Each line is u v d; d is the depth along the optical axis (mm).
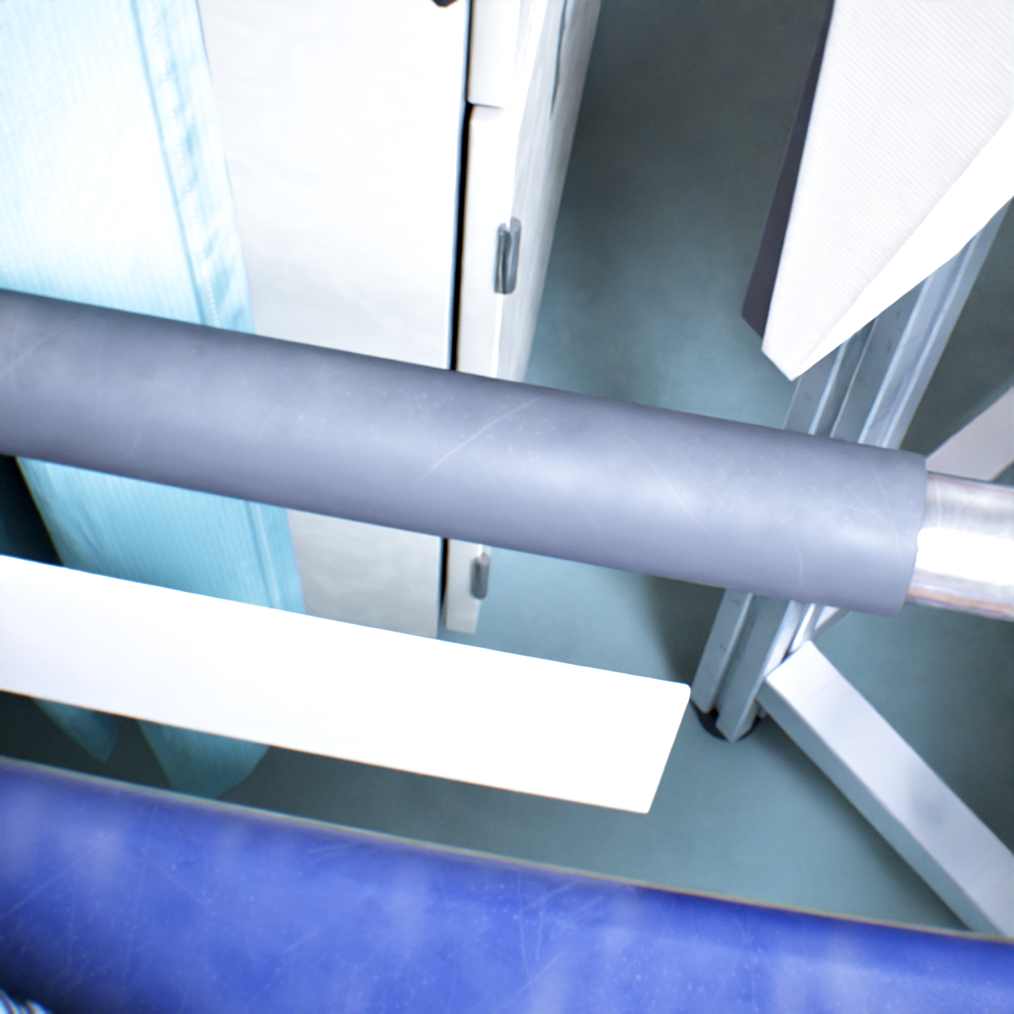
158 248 603
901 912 1329
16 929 491
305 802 1321
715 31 1604
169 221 599
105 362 398
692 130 1563
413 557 1165
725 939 510
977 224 99
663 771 1354
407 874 510
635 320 1491
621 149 1550
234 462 400
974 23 70
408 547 1154
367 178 843
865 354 920
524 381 1462
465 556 1174
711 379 1477
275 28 765
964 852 1207
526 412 404
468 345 967
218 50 781
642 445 402
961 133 75
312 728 551
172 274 619
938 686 1397
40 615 510
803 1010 503
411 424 400
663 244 1520
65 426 399
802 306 95
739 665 1255
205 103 578
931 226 85
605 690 494
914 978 509
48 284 568
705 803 1347
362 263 901
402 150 823
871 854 1344
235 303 670
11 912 493
